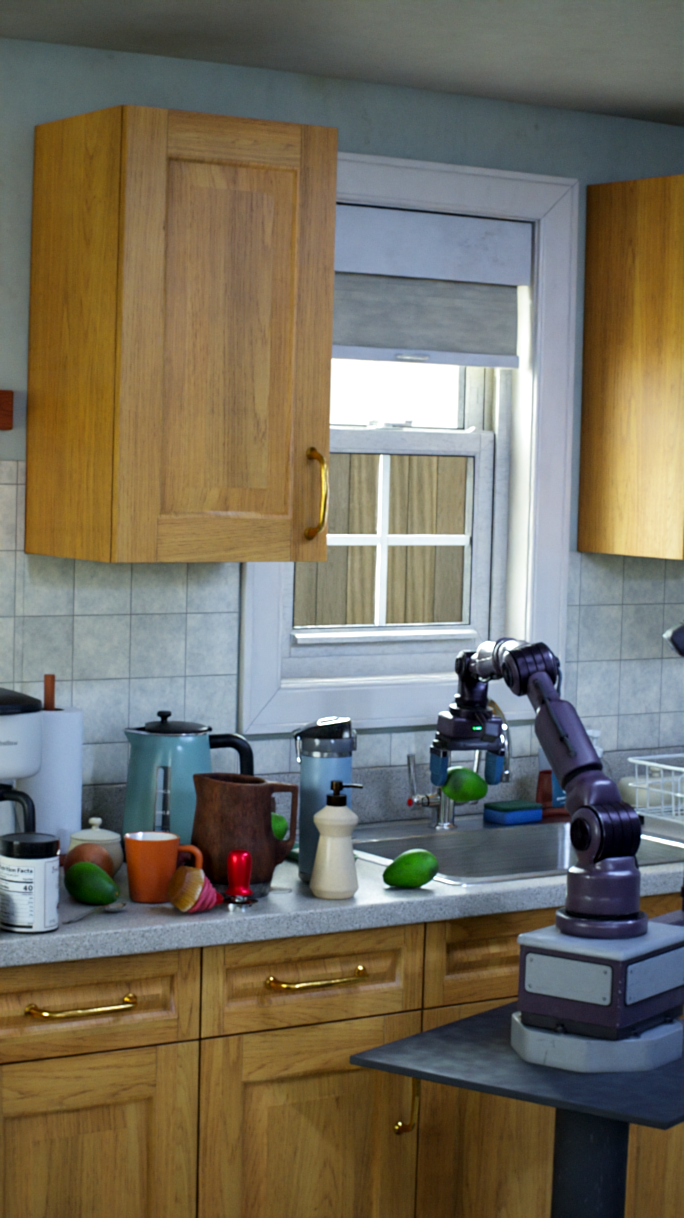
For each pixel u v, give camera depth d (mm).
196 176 3534
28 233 3732
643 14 3344
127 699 3885
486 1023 3377
